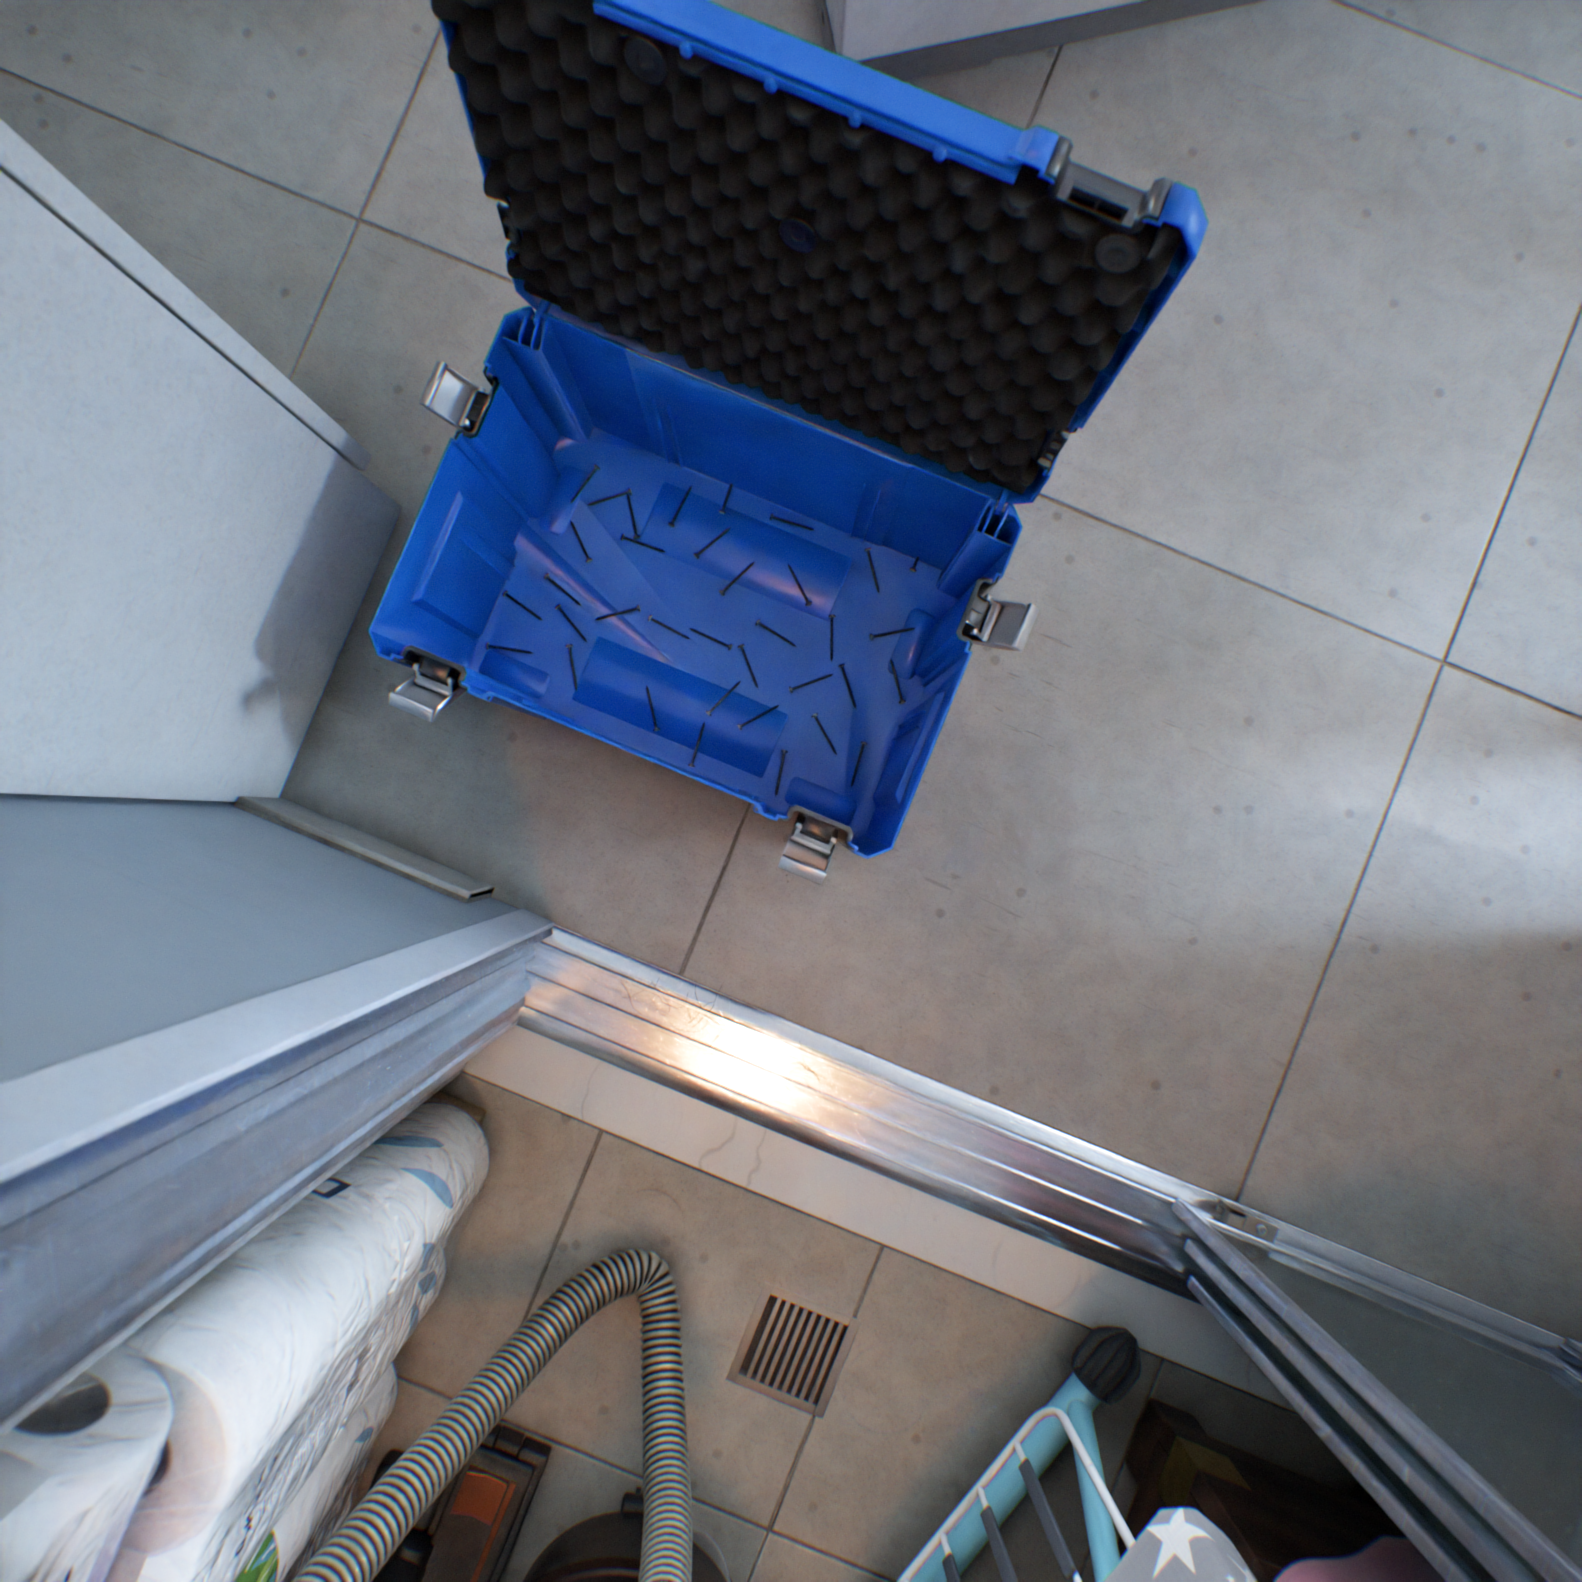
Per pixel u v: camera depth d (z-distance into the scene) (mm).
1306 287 1020
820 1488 974
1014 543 793
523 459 899
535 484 950
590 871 992
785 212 596
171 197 1011
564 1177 982
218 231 1010
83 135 1012
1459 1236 988
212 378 673
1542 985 998
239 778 905
